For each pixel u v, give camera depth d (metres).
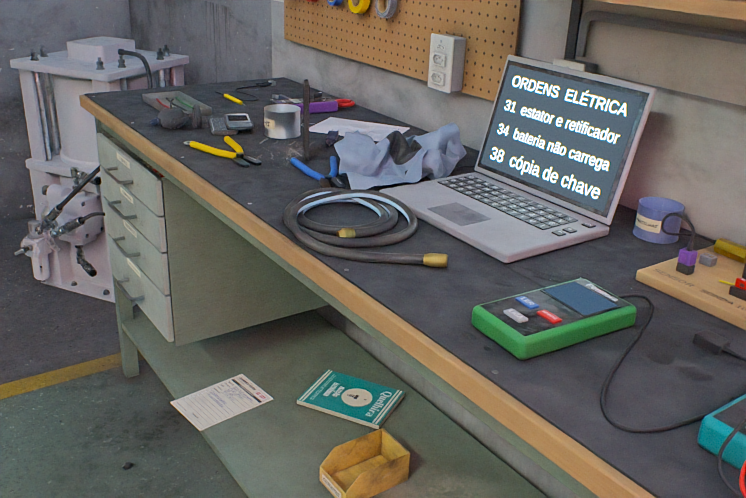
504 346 0.883
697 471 0.703
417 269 1.086
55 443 2.047
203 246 1.803
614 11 1.322
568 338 0.891
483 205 1.293
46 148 2.709
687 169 1.267
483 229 1.191
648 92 1.177
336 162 1.516
